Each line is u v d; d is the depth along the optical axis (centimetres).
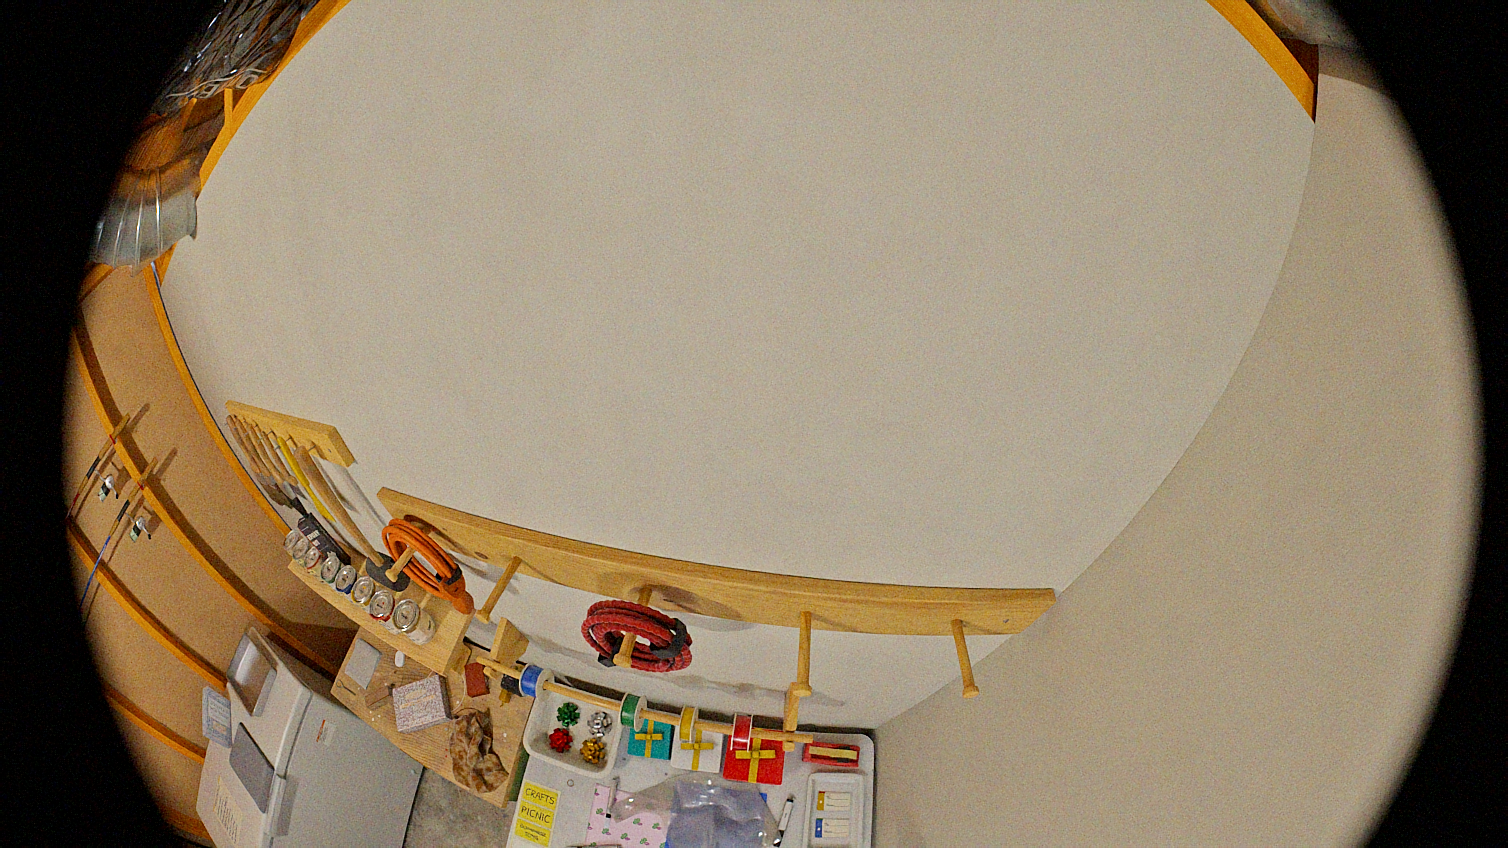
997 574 36.8
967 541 33.4
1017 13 8.8
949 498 29.9
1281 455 12.9
